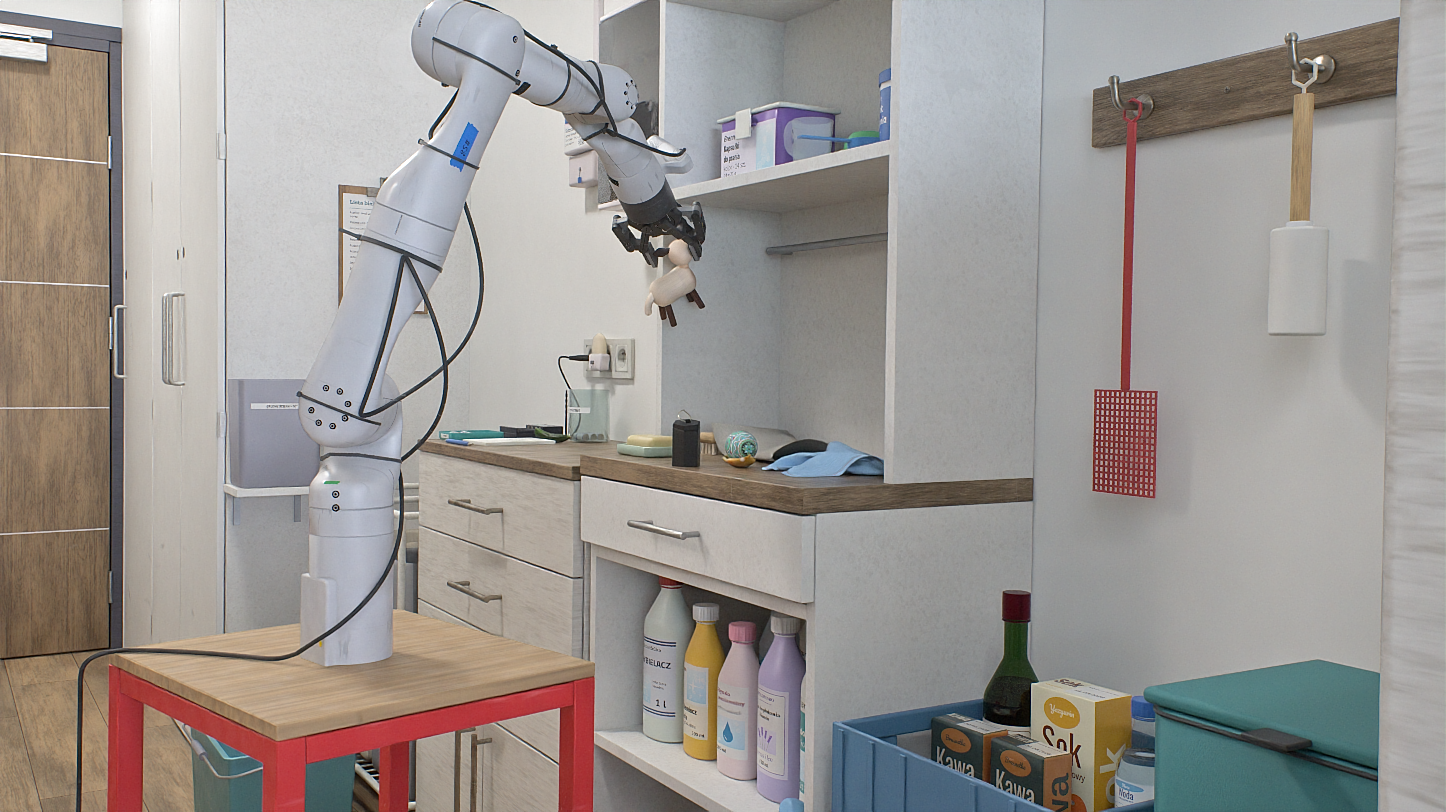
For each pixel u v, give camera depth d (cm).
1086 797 140.8
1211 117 141.4
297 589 320.3
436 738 255.2
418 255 141.2
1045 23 164.4
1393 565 61.2
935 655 158.4
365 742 126.5
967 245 159.0
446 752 250.2
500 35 139.1
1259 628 138.4
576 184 273.9
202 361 326.6
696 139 205.2
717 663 184.9
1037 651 165.9
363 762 330.3
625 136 174.3
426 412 335.7
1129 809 119.2
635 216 186.2
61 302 444.5
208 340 319.5
